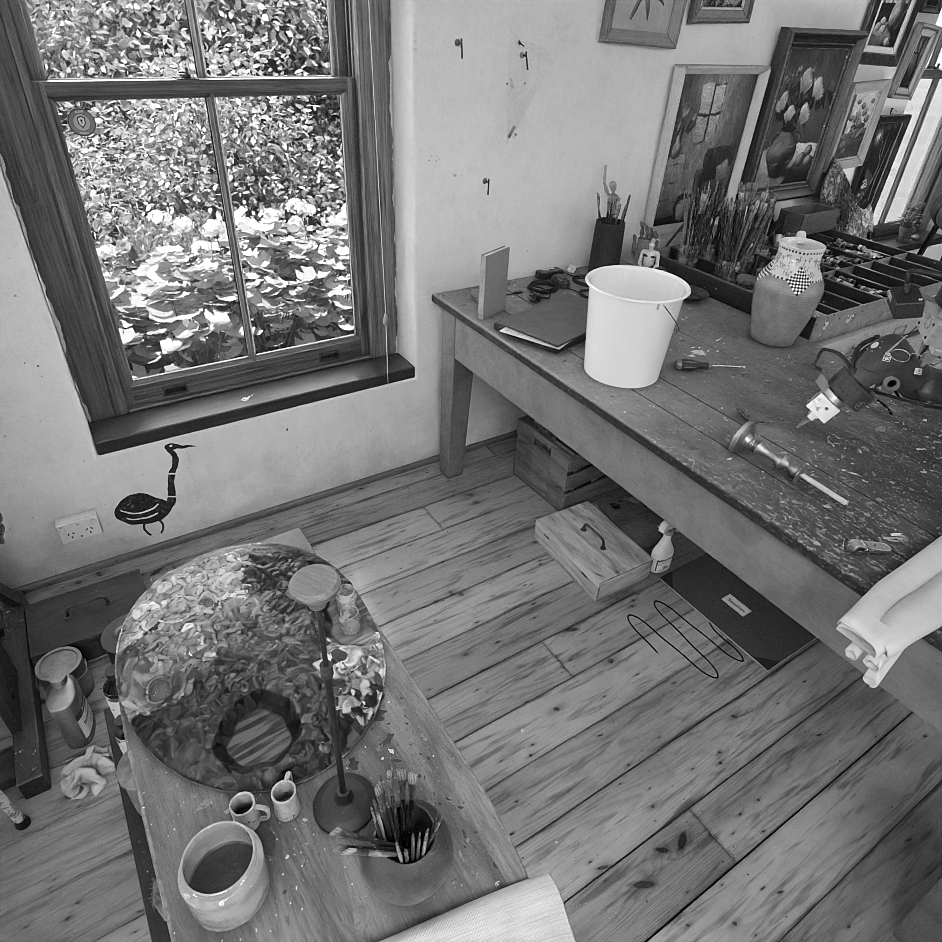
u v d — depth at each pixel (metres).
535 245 2.519
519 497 2.625
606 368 1.794
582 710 1.841
